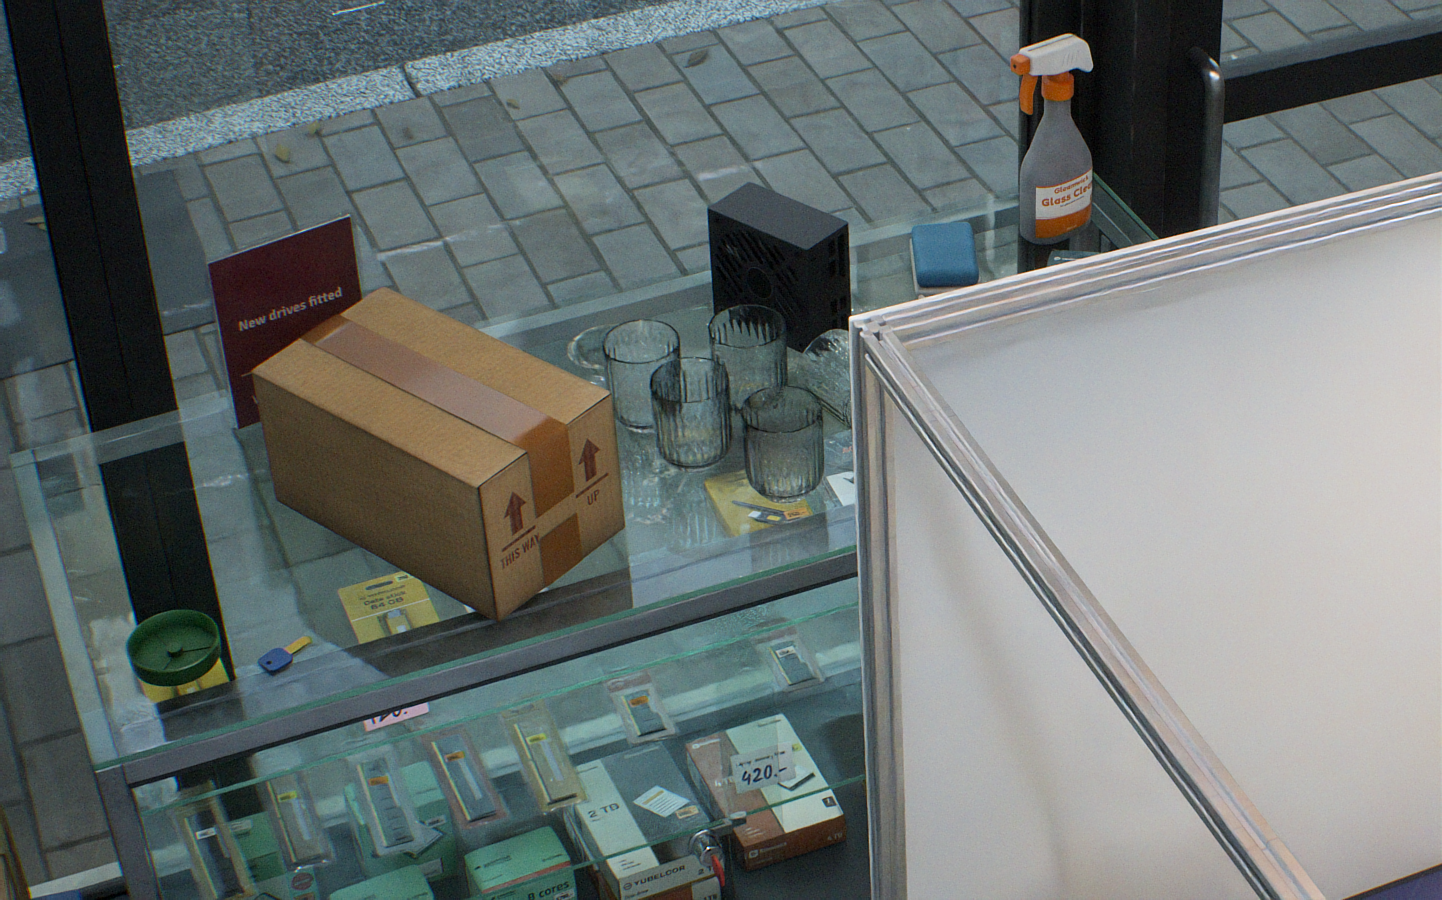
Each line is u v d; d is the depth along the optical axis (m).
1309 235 1.837
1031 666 1.972
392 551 2.401
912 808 2.001
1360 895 2.301
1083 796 2.076
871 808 1.977
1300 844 2.229
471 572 2.337
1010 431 1.838
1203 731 2.096
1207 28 3.036
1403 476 2.035
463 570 2.343
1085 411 1.858
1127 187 3.102
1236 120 3.129
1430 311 1.951
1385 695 2.170
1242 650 2.064
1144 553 1.959
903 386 1.670
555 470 2.342
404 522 2.364
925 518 1.848
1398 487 2.040
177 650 2.299
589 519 2.412
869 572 1.829
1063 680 1.995
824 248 2.632
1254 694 2.098
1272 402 1.931
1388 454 2.015
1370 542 2.060
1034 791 2.049
